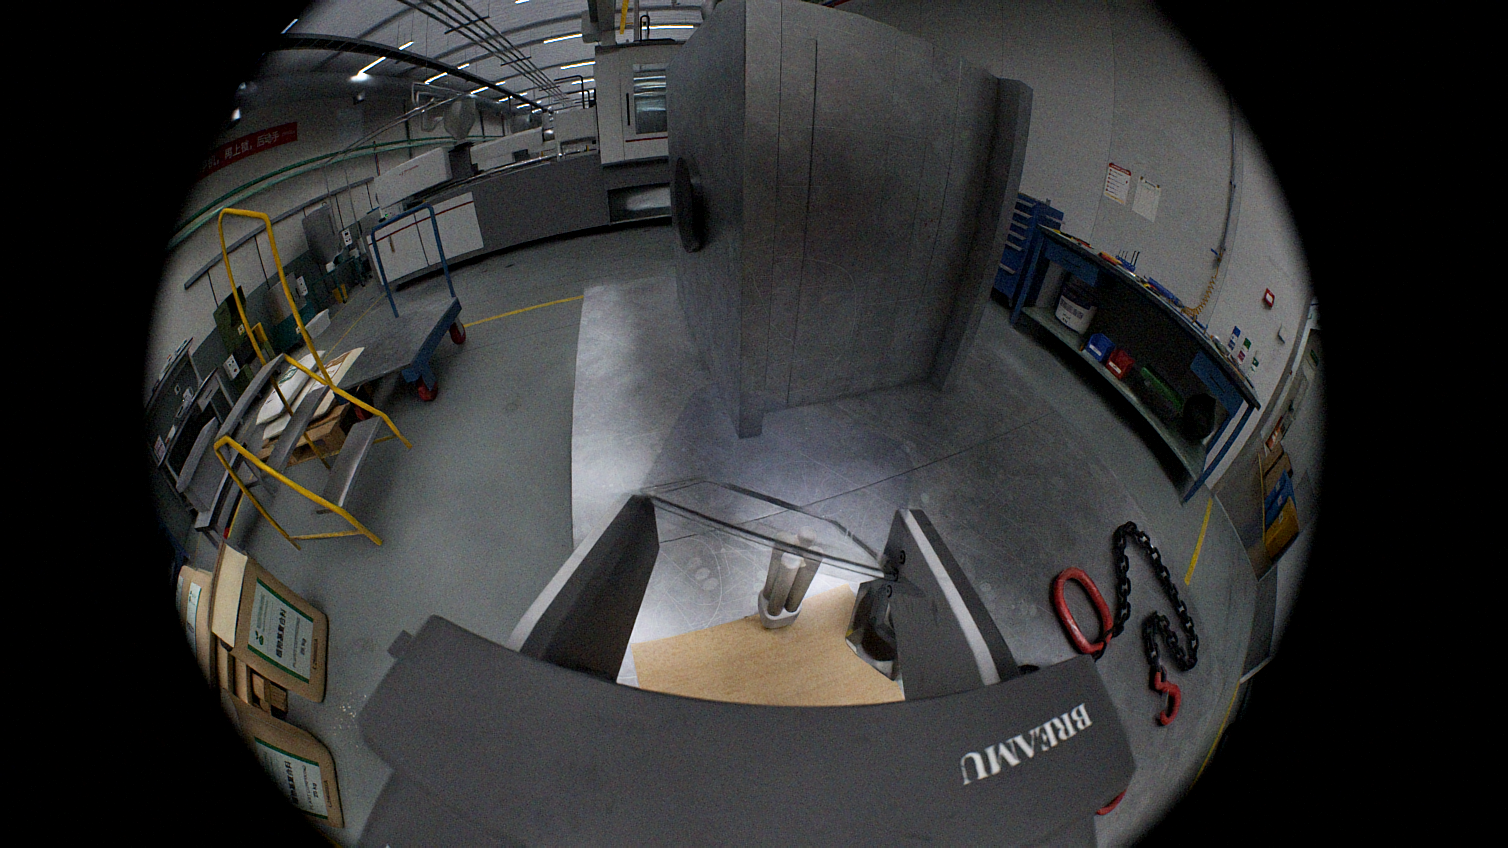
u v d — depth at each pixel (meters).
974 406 0.578
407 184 2.561
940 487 0.452
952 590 0.057
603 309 0.831
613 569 0.067
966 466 0.477
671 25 5.065
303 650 0.387
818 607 0.341
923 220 0.406
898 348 0.553
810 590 0.357
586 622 0.054
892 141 0.323
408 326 1.590
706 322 0.580
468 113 2.467
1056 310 2.003
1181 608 0.206
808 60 0.244
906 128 0.313
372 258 2.636
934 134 0.321
